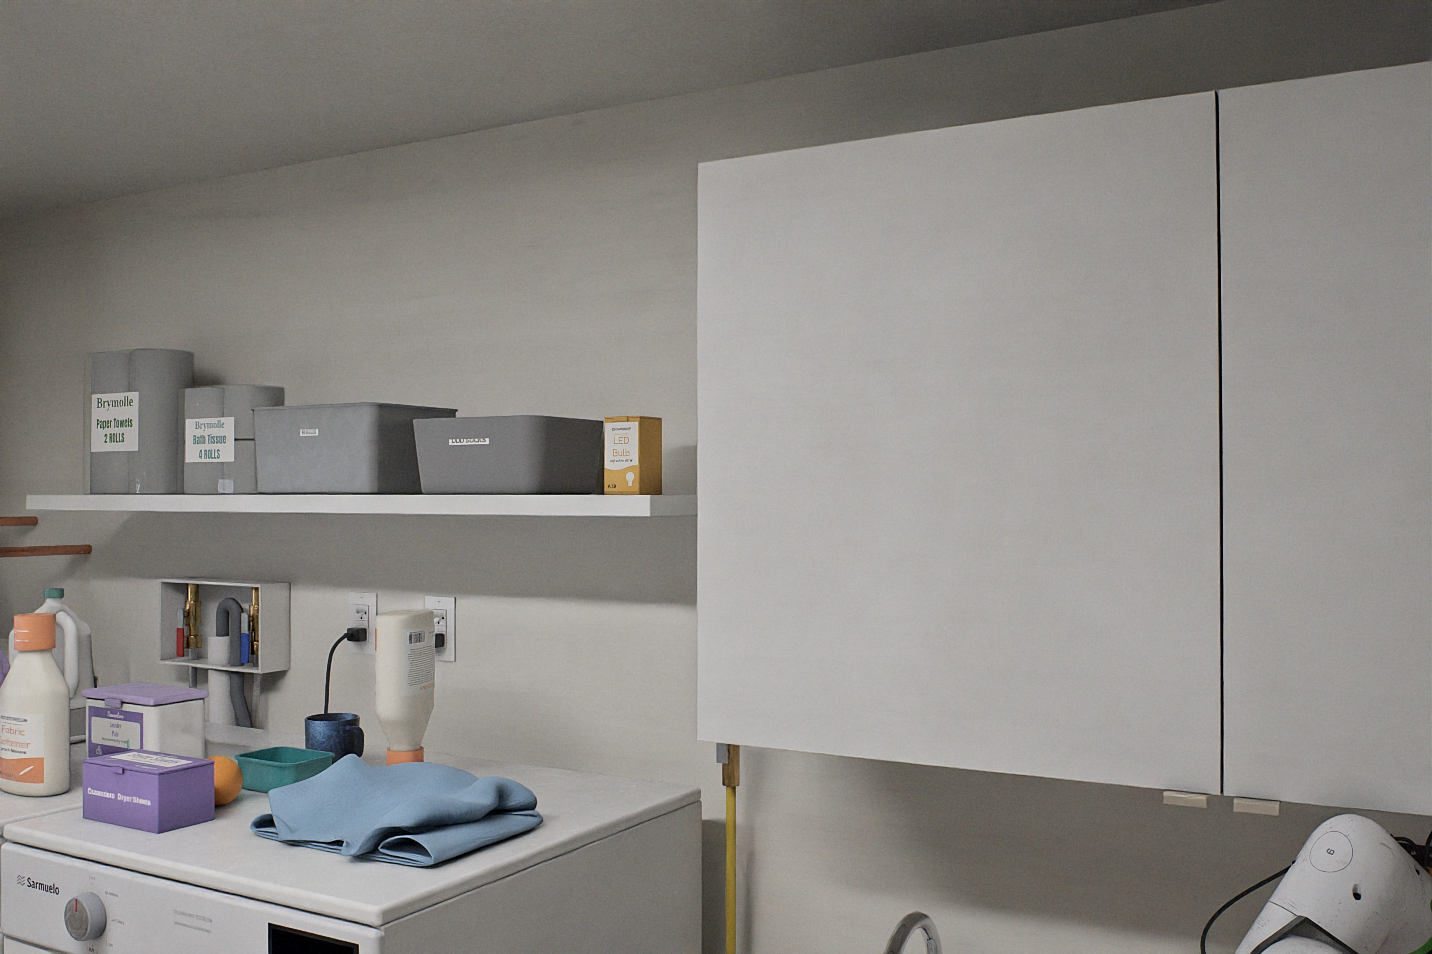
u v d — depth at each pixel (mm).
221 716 2553
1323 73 1644
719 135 2082
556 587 2226
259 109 2193
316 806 1683
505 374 2288
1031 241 1494
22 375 2994
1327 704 1332
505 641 2279
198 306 2692
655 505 1815
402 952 1411
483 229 2318
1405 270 1303
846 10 1748
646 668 2134
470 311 2330
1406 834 1584
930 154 1556
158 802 1679
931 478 1549
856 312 1601
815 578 1622
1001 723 1502
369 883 1471
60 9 1729
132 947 1576
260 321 2599
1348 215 1330
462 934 1497
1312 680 1340
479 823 1641
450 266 2355
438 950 1461
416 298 2394
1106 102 1780
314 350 2522
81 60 1935
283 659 2525
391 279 2426
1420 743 1289
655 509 1815
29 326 2984
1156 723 1416
